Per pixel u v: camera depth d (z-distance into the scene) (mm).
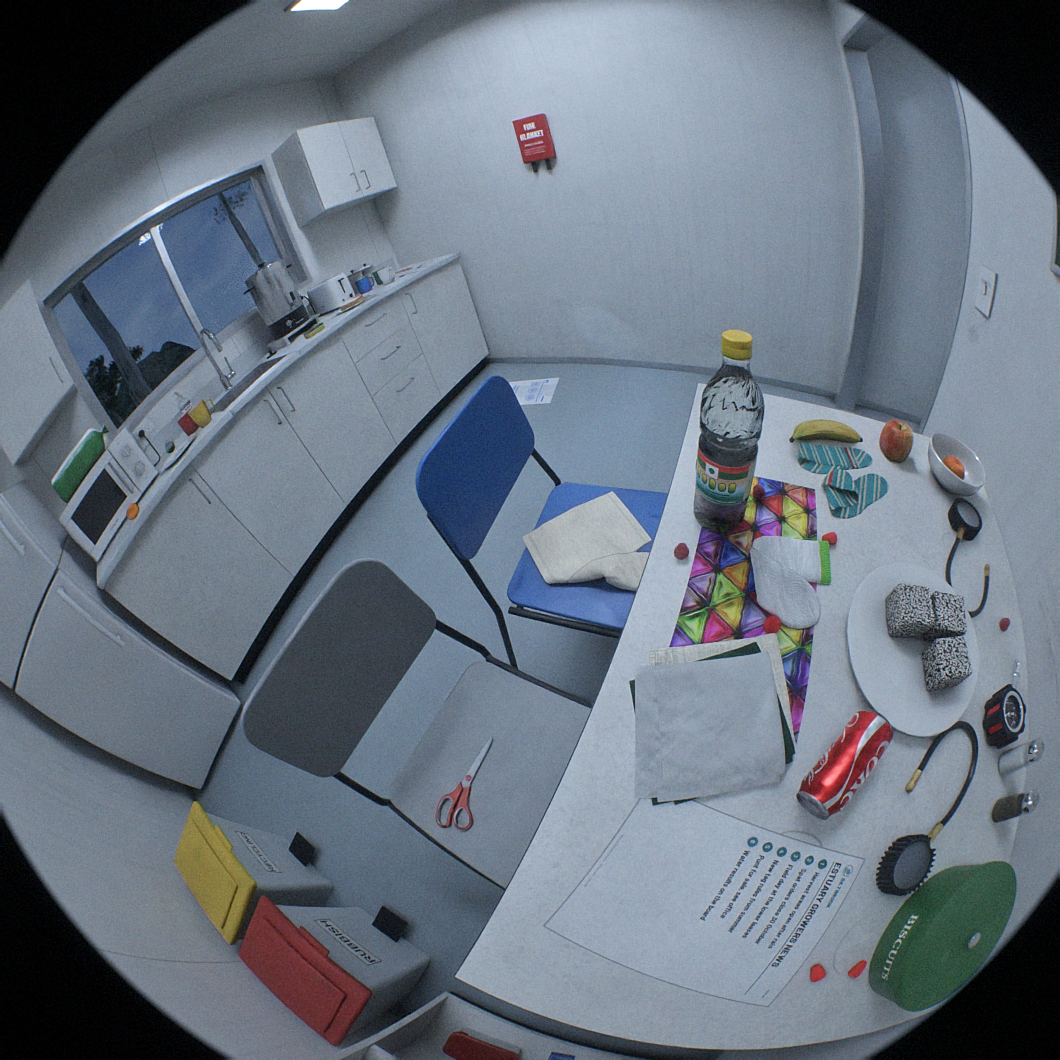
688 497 591
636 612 492
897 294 1112
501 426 860
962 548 396
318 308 1693
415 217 1857
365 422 1795
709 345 1950
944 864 148
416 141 1367
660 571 521
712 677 399
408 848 899
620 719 411
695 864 283
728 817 308
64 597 490
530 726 697
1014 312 229
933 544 422
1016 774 152
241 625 1325
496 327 2432
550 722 695
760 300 1591
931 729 264
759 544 499
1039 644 213
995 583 335
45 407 423
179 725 953
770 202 1138
